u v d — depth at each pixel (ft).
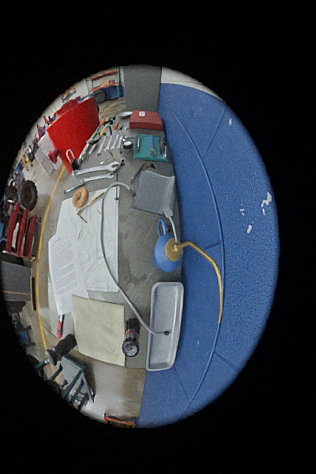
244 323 0.184
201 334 0.550
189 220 1.006
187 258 1.038
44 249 3.811
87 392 1.790
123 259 1.041
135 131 1.536
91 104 1.877
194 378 0.382
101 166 1.266
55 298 0.923
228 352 0.211
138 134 1.437
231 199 0.365
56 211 4.231
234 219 0.359
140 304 0.958
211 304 0.528
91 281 0.989
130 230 1.098
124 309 0.946
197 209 0.821
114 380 2.653
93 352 0.813
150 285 0.995
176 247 0.660
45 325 2.949
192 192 0.897
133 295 0.975
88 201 1.170
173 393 0.530
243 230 0.288
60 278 0.976
